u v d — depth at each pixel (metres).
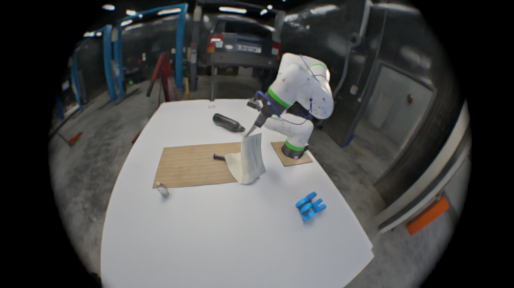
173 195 0.503
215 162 0.710
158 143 0.734
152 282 0.189
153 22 3.537
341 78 2.502
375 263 0.828
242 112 1.271
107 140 1.613
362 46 1.623
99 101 3.119
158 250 0.299
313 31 2.873
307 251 0.410
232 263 0.346
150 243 0.305
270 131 1.072
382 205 1.605
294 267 0.355
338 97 2.717
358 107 2.234
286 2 3.021
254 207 0.549
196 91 4.264
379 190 1.821
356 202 1.648
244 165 0.624
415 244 0.806
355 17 1.462
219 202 0.536
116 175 1.198
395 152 3.635
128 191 0.427
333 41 2.360
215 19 4.949
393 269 0.645
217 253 0.365
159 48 4.916
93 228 0.493
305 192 0.654
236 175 0.666
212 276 0.291
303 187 0.679
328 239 0.453
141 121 1.588
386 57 1.291
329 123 3.129
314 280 0.307
